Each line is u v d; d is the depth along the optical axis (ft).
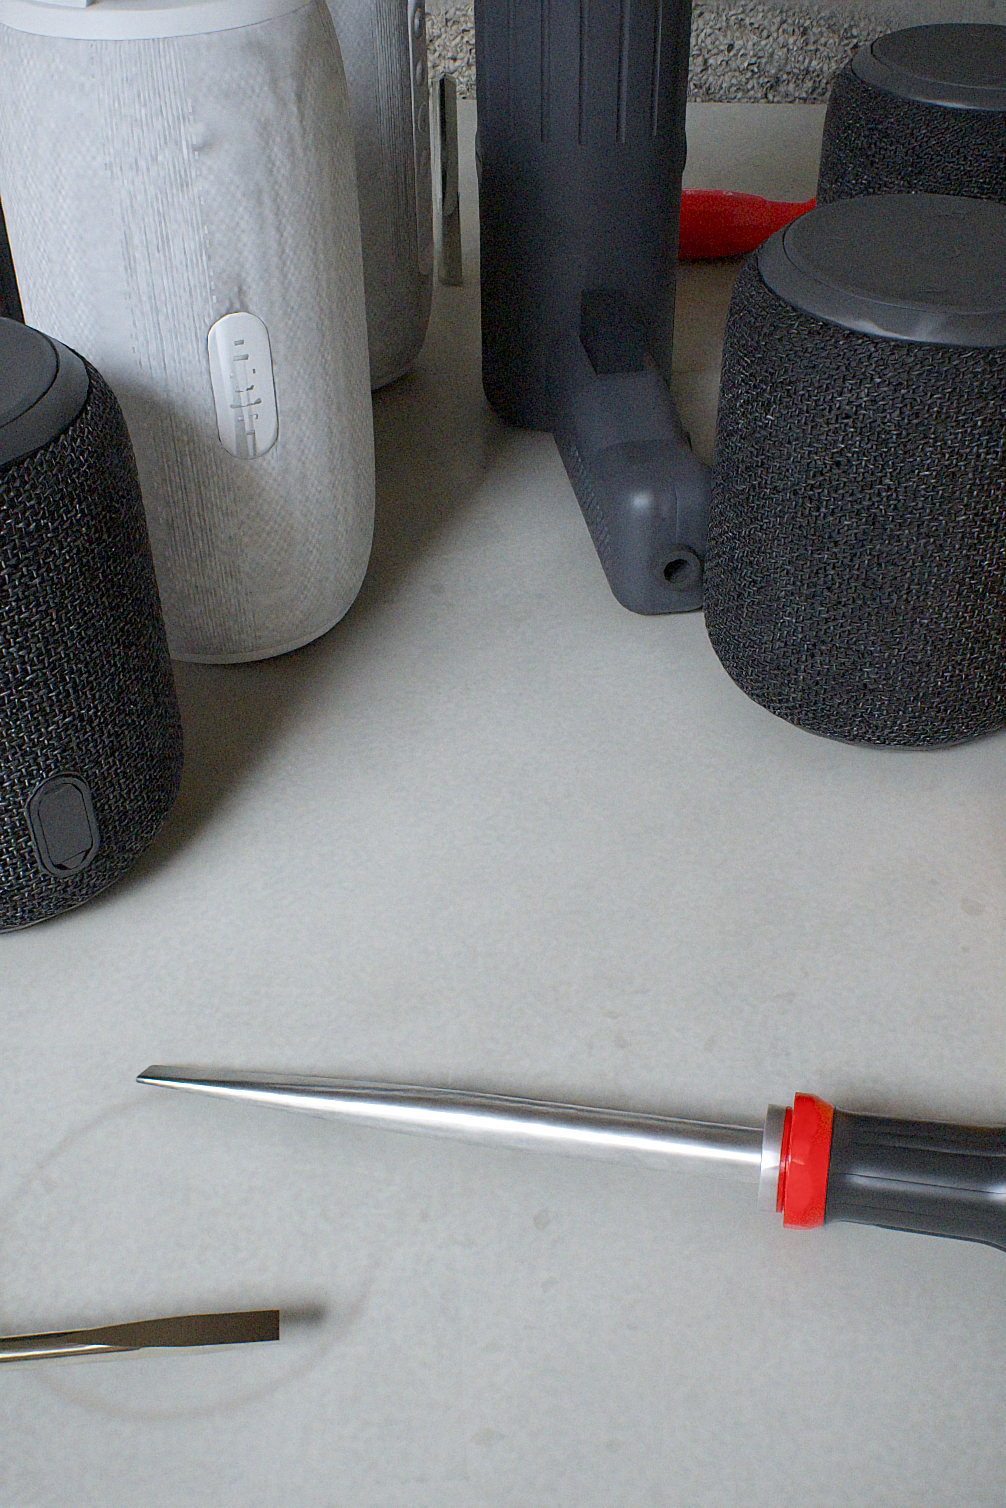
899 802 1.300
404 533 1.635
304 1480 0.865
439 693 1.422
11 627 1.012
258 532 1.329
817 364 1.141
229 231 1.170
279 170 1.167
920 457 1.139
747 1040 1.107
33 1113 1.063
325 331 1.271
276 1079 1.047
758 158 2.514
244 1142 1.044
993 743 1.359
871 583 1.211
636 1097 1.069
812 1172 0.936
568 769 1.338
